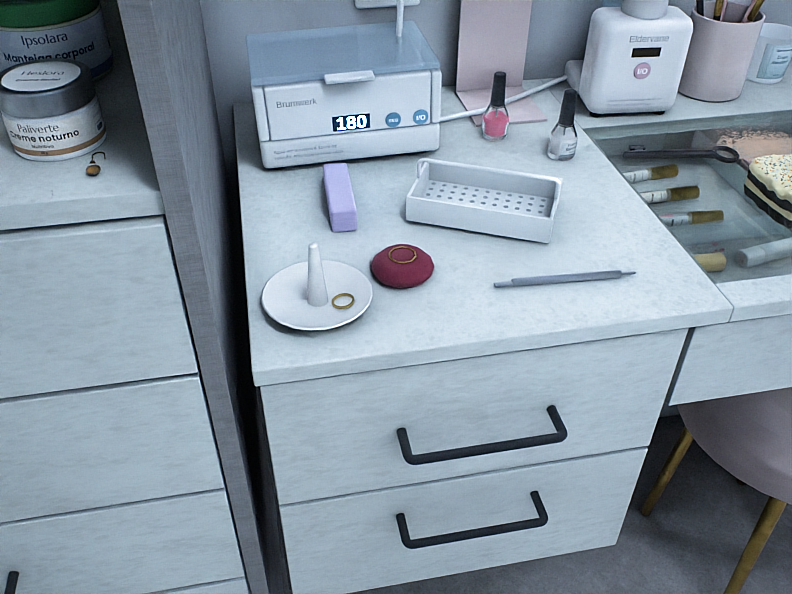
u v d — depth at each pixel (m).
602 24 0.853
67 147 0.503
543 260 0.692
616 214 0.753
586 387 0.676
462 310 0.636
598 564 1.292
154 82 0.428
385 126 0.801
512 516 0.786
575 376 0.664
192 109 0.573
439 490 0.731
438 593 1.249
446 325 0.621
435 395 0.643
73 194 0.474
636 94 0.898
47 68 0.508
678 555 1.306
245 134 0.883
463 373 0.633
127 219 0.492
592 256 0.697
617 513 0.823
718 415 1.000
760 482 0.988
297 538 0.735
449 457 0.639
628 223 0.741
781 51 0.969
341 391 0.617
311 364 0.587
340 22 0.914
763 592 1.253
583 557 1.302
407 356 0.601
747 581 1.269
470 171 0.770
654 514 1.370
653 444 1.497
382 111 0.789
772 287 0.663
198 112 0.629
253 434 0.862
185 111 0.514
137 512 0.663
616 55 0.864
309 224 0.736
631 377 0.680
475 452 0.643
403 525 0.731
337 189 0.739
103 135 0.525
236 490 0.671
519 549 0.830
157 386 0.574
